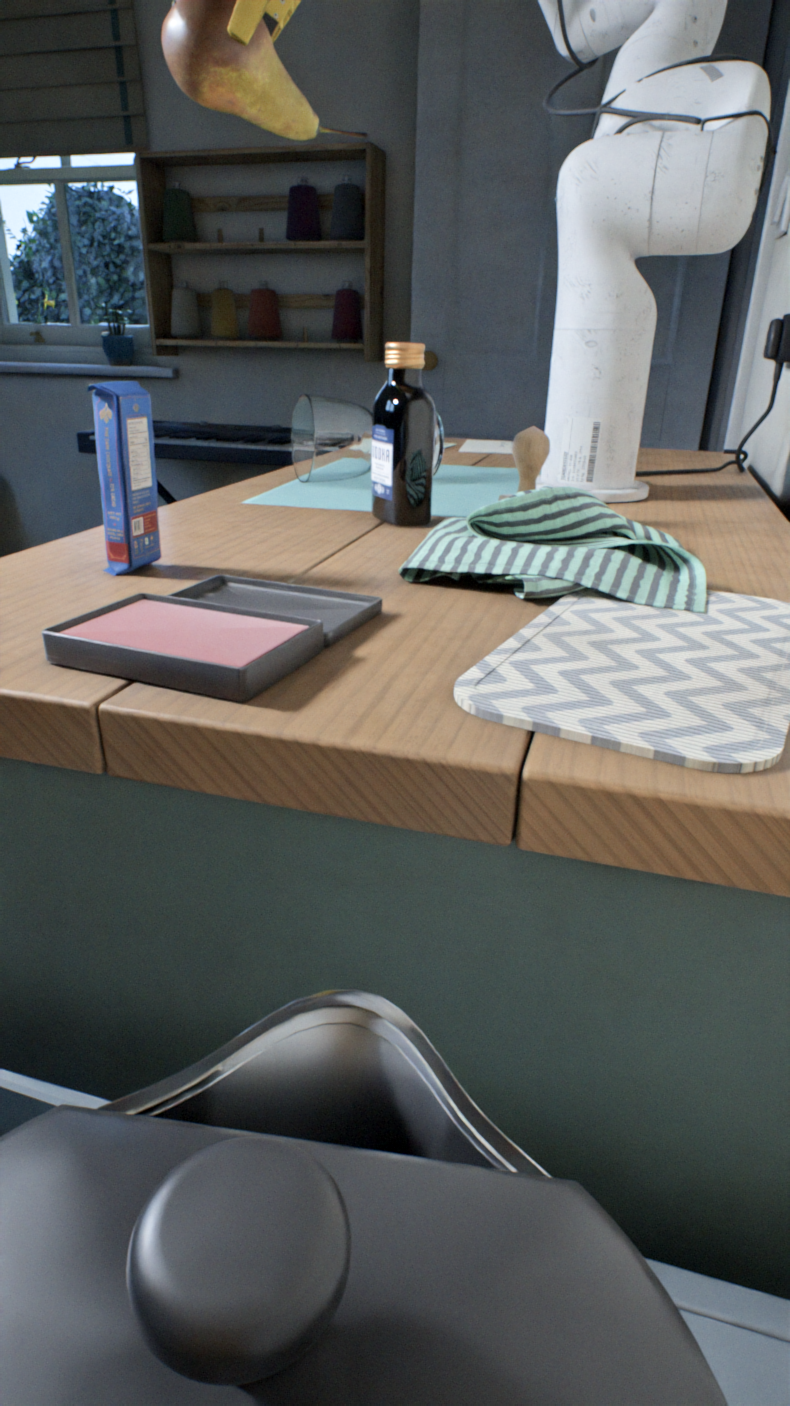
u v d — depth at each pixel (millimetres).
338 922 356
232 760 327
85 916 401
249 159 2419
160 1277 82
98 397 484
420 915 342
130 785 361
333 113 2366
